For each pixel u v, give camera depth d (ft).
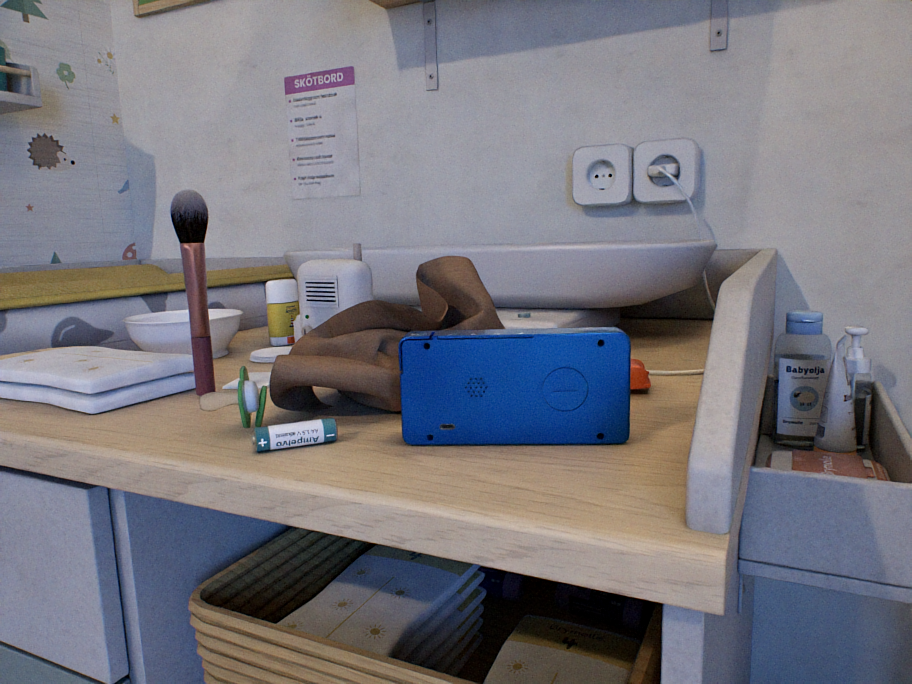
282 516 1.181
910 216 2.656
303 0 3.738
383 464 1.234
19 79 3.653
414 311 1.515
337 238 3.887
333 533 1.136
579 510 1.004
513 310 2.457
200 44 4.112
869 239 2.729
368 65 3.621
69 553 1.566
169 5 4.113
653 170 2.888
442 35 3.407
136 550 1.573
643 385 1.666
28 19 3.938
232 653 1.533
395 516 1.071
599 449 1.280
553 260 2.288
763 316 1.680
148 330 2.258
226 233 4.258
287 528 2.052
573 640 1.876
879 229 2.708
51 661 1.700
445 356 1.298
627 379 1.278
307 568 1.994
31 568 1.647
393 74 3.563
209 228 4.315
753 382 1.338
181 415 1.629
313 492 1.142
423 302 1.732
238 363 2.297
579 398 1.291
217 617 1.532
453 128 3.459
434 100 3.482
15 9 3.871
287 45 3.831
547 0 3.148
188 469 1.274
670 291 2.339
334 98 3.743
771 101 2.806
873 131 2.666
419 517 1.050
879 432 2.279
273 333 2.618
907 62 2.584
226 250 4.280
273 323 2.611
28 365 1.831
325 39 3.714
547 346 1.279
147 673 1.616
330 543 2.098
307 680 1.441
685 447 1.276
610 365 1.276
